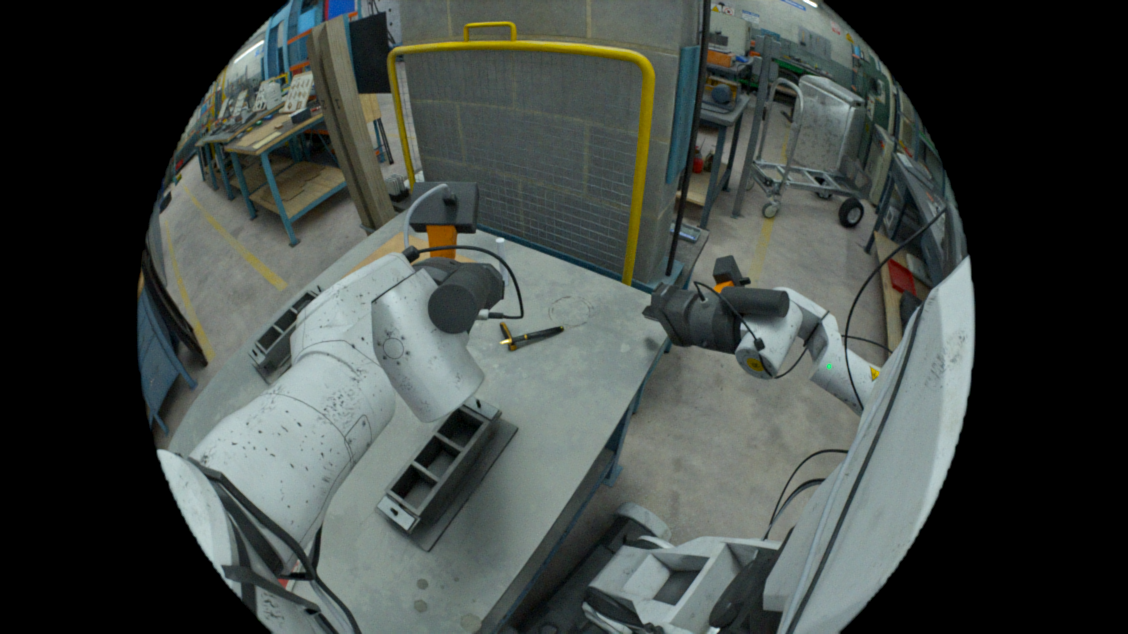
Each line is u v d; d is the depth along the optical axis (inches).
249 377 27.54
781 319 18.78
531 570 37.78
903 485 4.04
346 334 8.13
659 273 43.65
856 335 70.86
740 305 19.63
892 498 4.22
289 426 5.95
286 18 170.71
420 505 19.54
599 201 38.79
